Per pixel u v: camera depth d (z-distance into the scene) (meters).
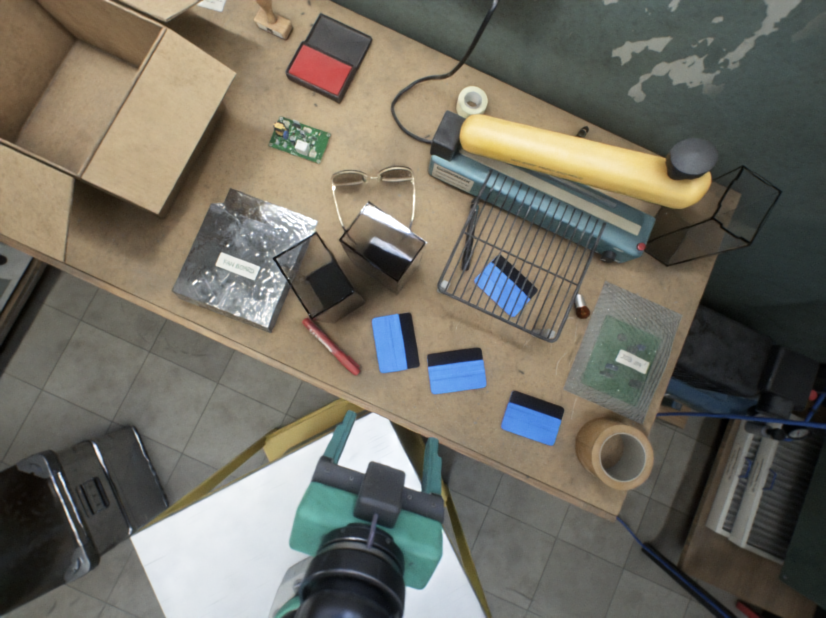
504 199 0.536
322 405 1.367
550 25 0.479
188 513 0.638
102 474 1.125
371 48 0.592
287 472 0.652
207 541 0.636
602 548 1.374
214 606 0.628
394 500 0.223
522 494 1.376
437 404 0.550
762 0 0.362
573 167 0.423
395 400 0.547
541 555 1.361
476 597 0.651
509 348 0.562
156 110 0.425
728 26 0.394
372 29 0.595
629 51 0.465
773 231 0.657
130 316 1.360
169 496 1.315
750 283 0.849
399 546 0.219
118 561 1.289
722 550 1.236
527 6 0.468
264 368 1.368
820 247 0.644
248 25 0.585
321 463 0.257
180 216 0.554
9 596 0.949
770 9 0.365
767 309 0.928
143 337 1.356
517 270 0.568
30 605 1.263
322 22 0.588
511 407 0.550
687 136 0.548
